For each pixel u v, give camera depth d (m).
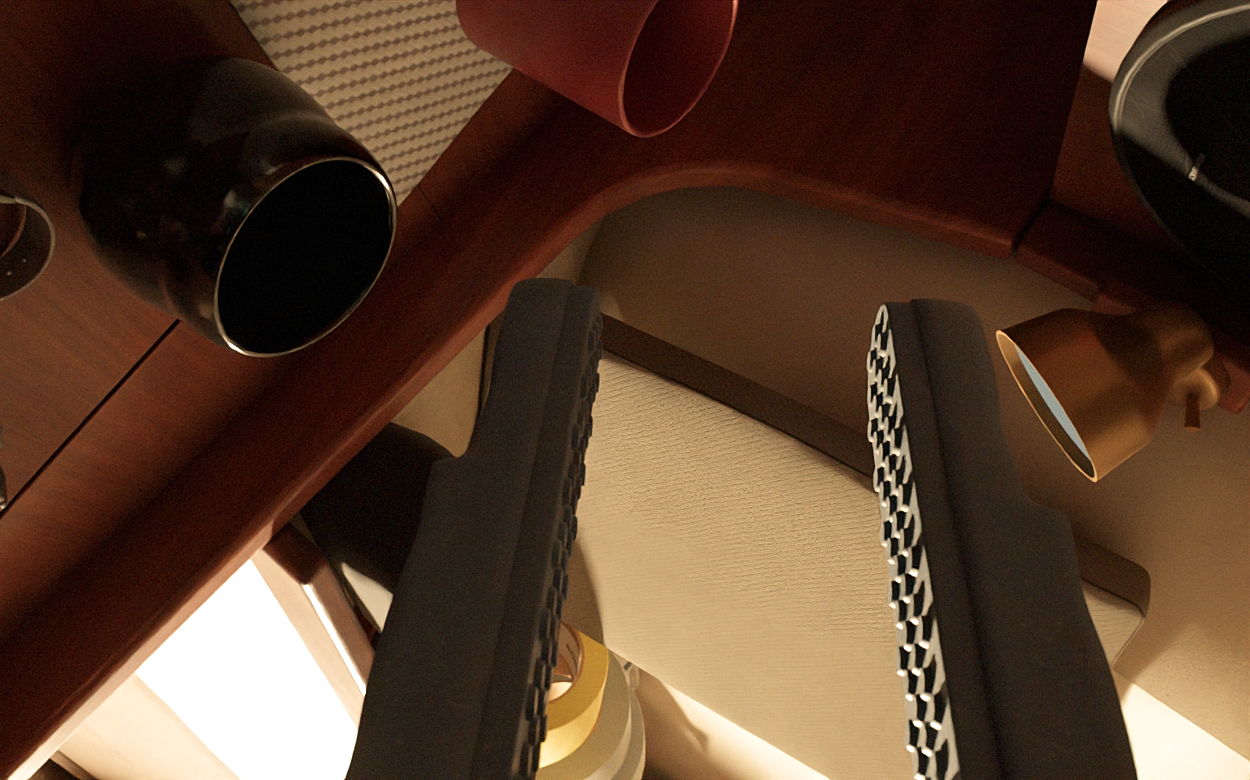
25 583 0.505
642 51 0.541
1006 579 0.107
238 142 0.369
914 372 0.131
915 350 0.134
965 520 0.113
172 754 1.031
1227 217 0.454
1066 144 0.505
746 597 0.630
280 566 0.540
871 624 0.592
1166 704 0.551
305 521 0.566
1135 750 0.595
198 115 0.375
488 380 0.651
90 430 0.486
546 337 0.137
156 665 0.844
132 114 0.378
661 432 0.597
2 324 0.424
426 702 0.099
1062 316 0.448
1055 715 0.096
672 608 0.669
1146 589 0.515
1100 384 0.427
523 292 0.145
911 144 0.576
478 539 0.113
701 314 0.658
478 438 0.125
